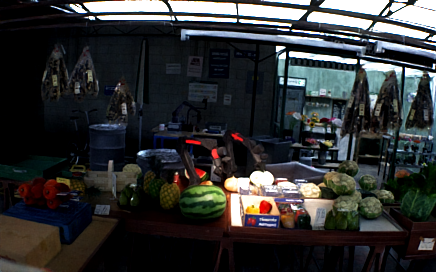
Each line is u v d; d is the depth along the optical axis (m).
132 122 7.052
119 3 5.874
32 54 6.223
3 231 1.203
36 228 1.297
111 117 2.427
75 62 6.862
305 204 2.283
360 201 2.075
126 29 6.720
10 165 2.636
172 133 5.305
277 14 5.931
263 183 2.699
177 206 1.936
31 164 2.771
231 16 1.860
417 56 1.867
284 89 5.964
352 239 1.779
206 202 1.768
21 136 6.259
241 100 6.913
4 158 5.631
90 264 1.284
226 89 6.884
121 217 1.762
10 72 5.564
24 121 6.336
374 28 5.811
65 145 7.182
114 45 6.783
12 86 5.704
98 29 6.614
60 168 2.776
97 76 6.904
